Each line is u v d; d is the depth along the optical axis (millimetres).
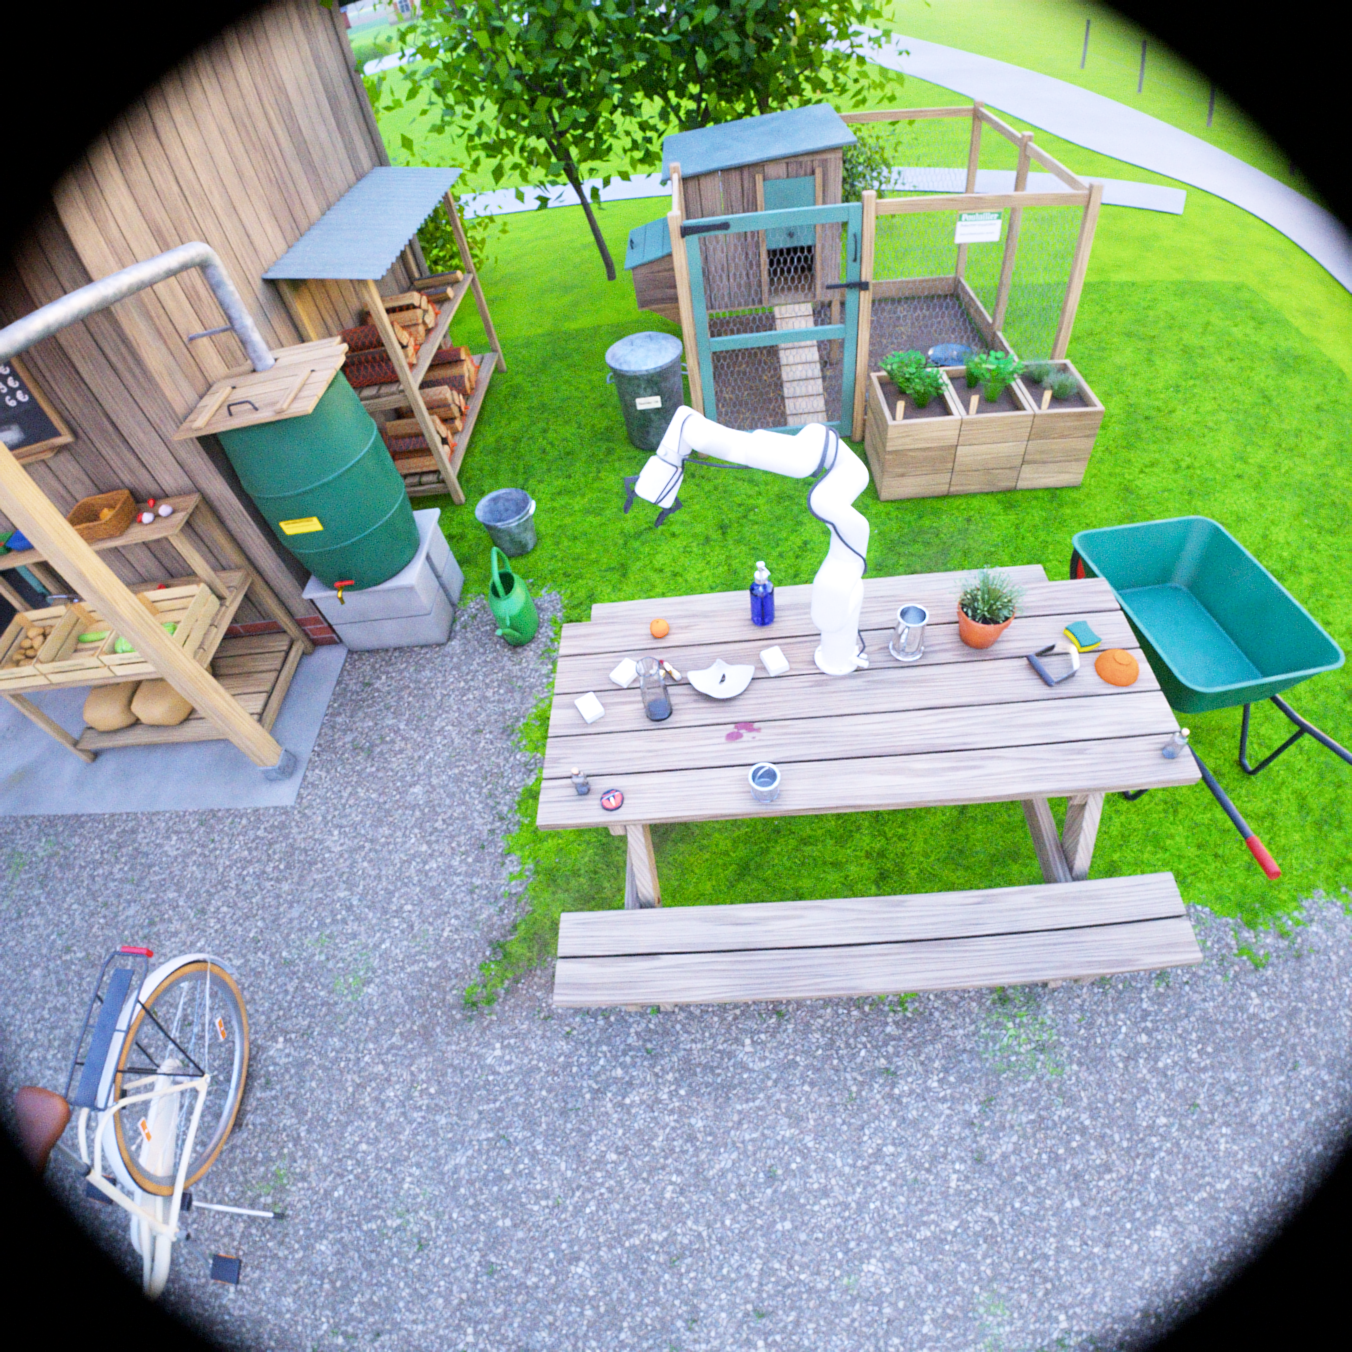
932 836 2439
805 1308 1669
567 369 4808
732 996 1778
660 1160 1939
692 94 5494
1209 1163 1711
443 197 3963
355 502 2656
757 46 4424
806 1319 1652
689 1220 1835
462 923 2458
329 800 2850
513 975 2325
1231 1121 1764
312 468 2478
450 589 3399
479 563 3645
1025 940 1763
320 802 2849
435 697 3119
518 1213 1888
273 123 2864
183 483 2615
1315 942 2014
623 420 4308
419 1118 2075
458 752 2918
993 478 3428
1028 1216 1724
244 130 2656
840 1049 2065
